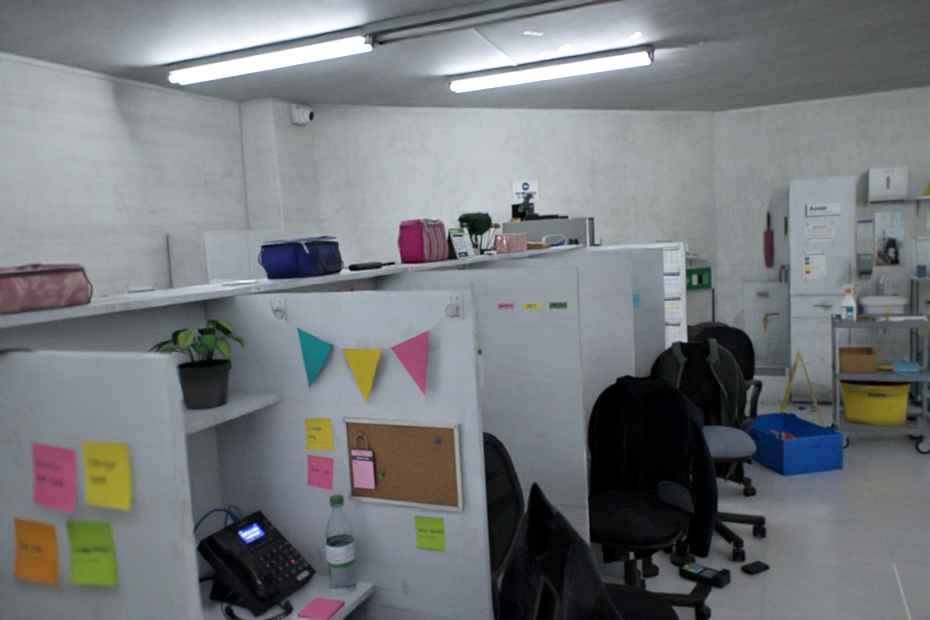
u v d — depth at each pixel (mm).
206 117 4631
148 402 821
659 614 1983
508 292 2432
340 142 5297
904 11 3648
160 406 814
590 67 4129
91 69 3850
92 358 848
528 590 1451
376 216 5441
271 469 1846
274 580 1687
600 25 3559
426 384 1637
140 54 3613
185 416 1618
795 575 3217
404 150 5487
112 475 856
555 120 5961
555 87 5015
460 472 1618
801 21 3711
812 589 3089
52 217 3667
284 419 1810
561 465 2429
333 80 4412
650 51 3979
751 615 2912
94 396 855
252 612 1628
